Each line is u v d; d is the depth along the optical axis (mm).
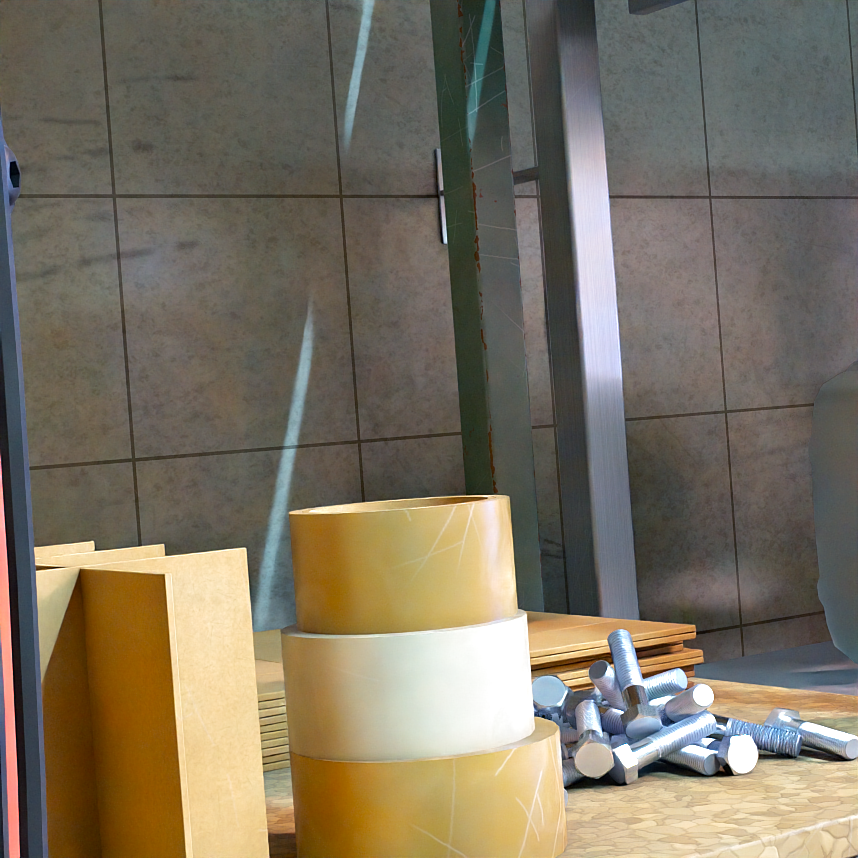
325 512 762
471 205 1387
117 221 1430
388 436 1556
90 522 1410
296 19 1521
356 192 1547
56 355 1400
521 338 1404
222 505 1471
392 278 1563
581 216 1439
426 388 1578
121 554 768
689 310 1740
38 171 1397
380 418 1552
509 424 1396
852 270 1857
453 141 1400
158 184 1450
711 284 1755
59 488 1397
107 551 765
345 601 746
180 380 1454
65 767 676
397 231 1568
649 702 947
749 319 1780
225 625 713
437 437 1583
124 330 1430
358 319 1544
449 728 733
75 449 1405
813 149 1834
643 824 802
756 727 926
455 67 1392
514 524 1395
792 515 1802
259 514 1488
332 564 749
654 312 1717
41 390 1392
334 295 1532
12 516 150
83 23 1420
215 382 1471
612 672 923
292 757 766
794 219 1817
